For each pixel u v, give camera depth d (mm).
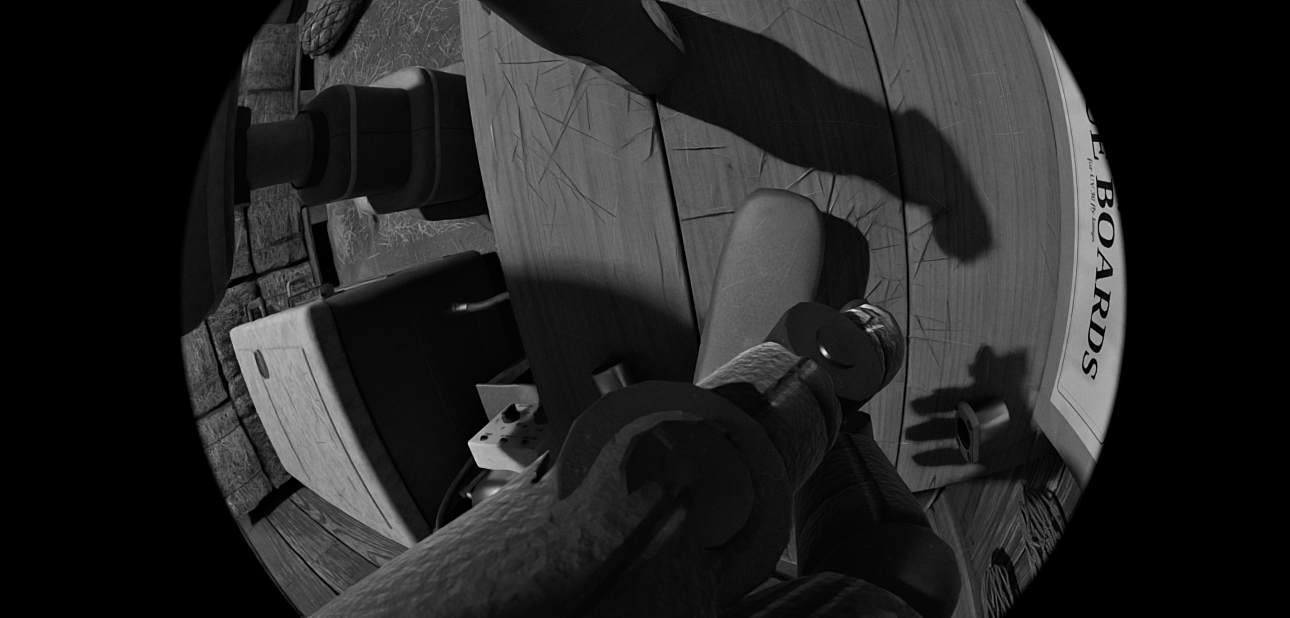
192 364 754
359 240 1542
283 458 970
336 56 1318
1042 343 196
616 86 238
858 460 52
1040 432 209
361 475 678
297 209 1425
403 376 813
